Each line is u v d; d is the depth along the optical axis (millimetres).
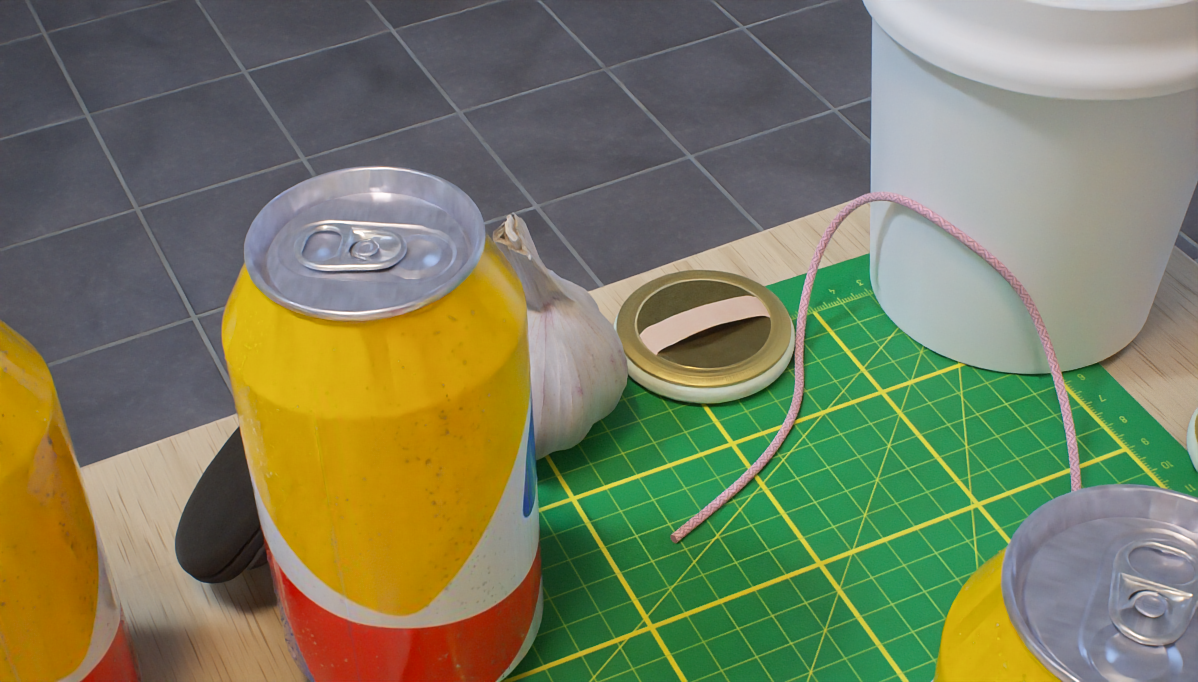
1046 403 504
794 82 2004
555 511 475
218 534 438
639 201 1837
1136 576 295
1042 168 457
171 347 1674
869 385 511
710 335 515
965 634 300
